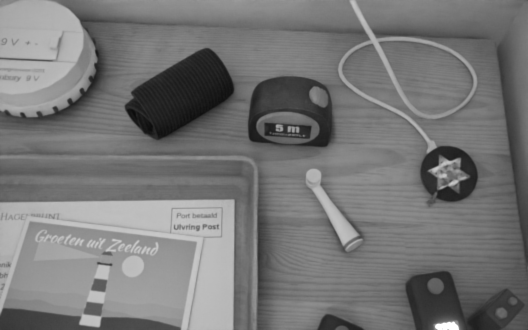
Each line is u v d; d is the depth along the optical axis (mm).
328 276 476
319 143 517
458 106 538
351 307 465
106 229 483
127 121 536
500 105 545
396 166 518
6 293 460
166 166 492
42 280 464
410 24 590
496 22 580
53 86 497
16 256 473
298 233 491
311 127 484
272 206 501
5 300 458
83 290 461
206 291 463
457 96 549
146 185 505
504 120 538
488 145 527
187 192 502
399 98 548
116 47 571
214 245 479
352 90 551
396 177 513
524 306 466
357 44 574
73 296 459
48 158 482
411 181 512
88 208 493
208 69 510
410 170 516
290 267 479
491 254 484
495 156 522
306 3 570
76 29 519
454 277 476
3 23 521
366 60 566
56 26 520
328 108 487
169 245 477
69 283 463
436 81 556
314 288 471
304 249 485
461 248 486
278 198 504
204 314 455
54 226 484
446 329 428
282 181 511
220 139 529
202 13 592
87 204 494
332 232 492
